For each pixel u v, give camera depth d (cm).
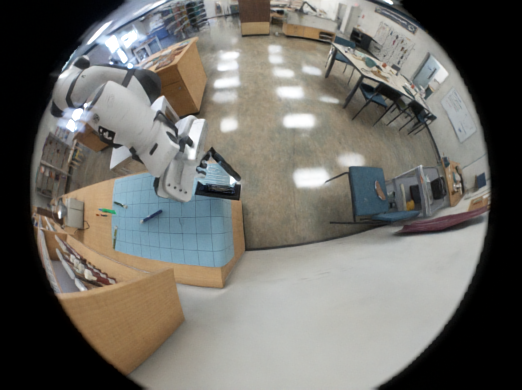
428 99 130.1
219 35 265.1
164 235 48.5
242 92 179.0
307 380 5.2
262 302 33.7
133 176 54.9
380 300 18.9
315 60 209.3
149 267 44.9
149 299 14.5
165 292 19.5
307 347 13.3
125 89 11.3
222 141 158.9
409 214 55.8
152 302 14.8
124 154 56.1
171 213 50.6
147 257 45.9
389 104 185.1
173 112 80.1
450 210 43.9
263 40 237.6
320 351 11.3
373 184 96.7
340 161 151.7
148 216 48.5
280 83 183.9
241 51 218.4
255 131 161.3
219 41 245.8
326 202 140.9
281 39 241.1
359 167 100.3
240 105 172.2
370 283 29.0
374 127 166.1
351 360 6.3
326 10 287.9
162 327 13.5
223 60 208.7
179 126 27.1
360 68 102.7
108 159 162.2
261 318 25.4
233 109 170.7
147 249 46.8
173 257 46.4
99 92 7.2
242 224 124.4
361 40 233.9
